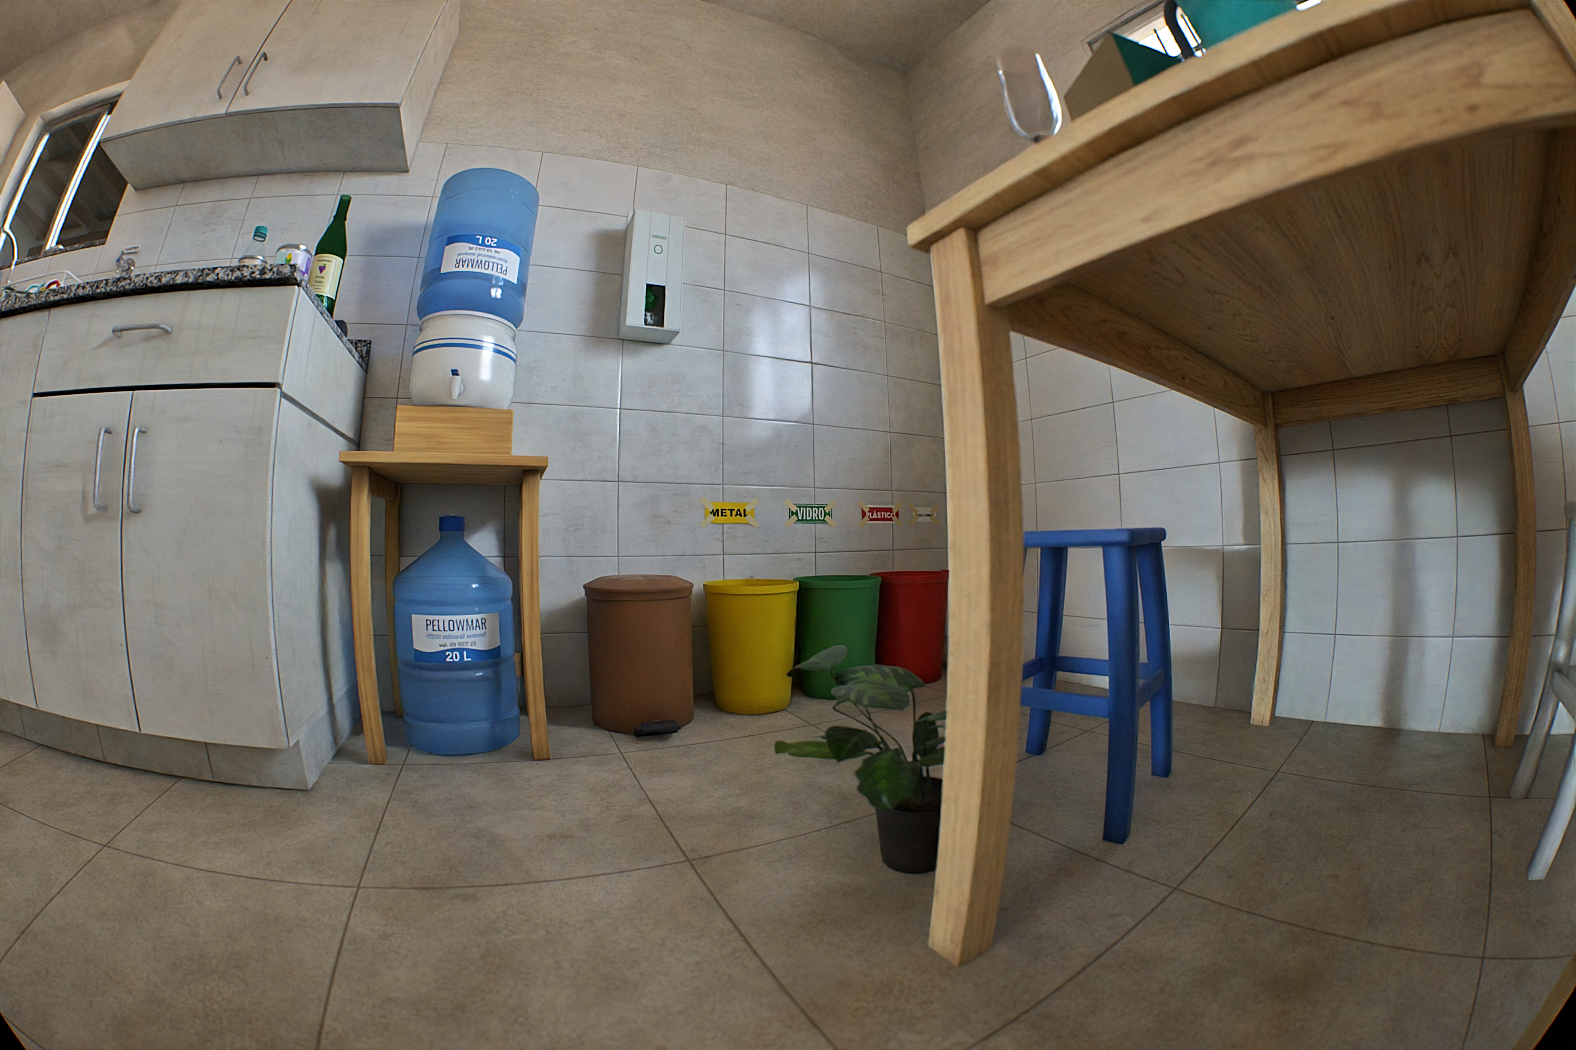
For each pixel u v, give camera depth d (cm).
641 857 67.5
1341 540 81.8
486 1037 30.2
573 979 41.0
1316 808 52.1
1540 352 23.4
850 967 45.1
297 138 92.4
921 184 208.8
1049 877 57.1
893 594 161.9
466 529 129.5
